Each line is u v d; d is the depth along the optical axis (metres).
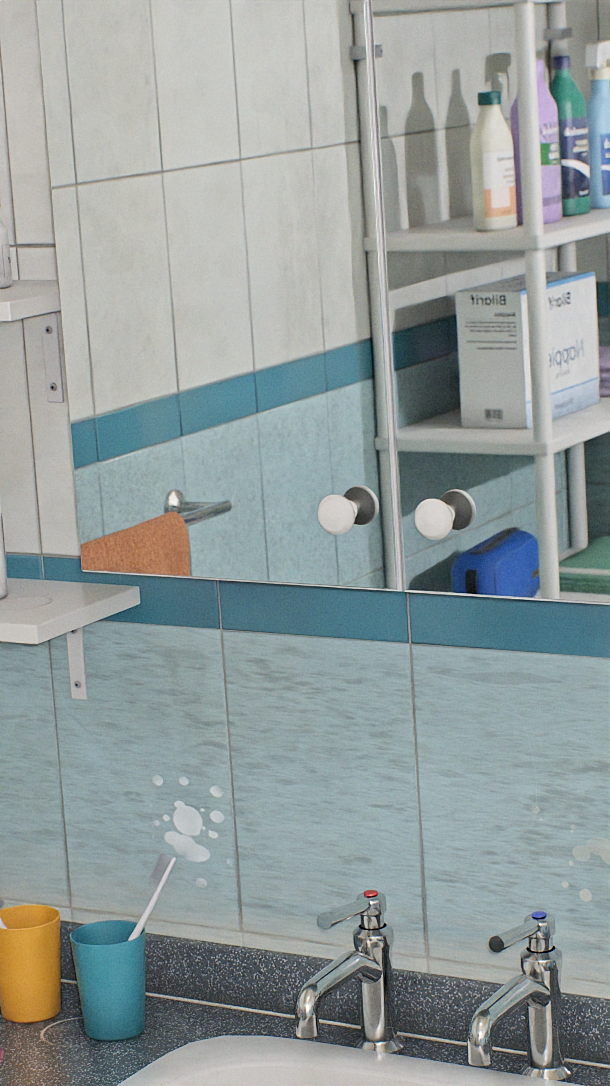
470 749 2.426
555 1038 2.372
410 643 2.439
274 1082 2.441
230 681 2.545
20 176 2.549
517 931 2.318
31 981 2.587
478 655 2.403
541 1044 2.371
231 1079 2.440
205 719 2.568
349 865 2.519
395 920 2.505
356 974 2.411
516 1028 2.445
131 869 2.651
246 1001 2.594
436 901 2.478
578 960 2.414
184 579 2.548
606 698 2.346
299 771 2.526
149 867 2.639
